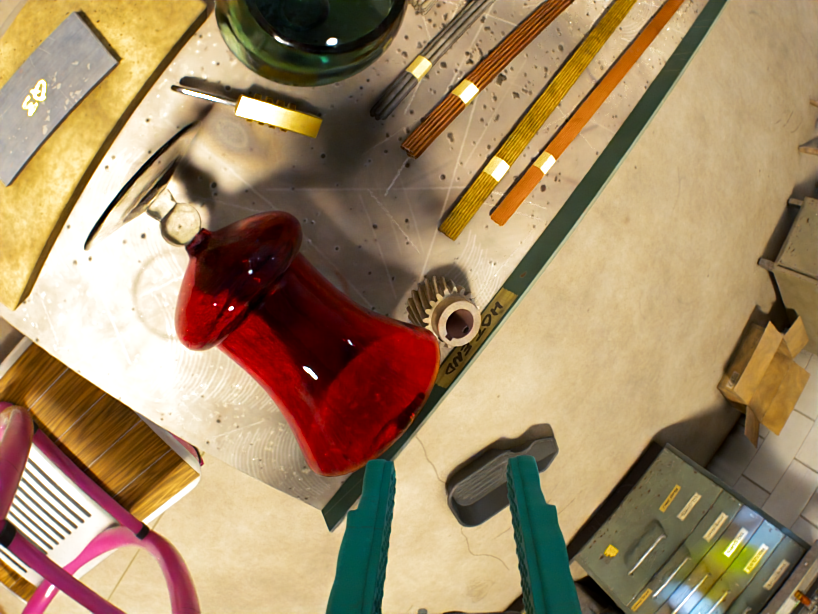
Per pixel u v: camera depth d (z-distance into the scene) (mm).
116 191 300
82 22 216
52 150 242
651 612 1422
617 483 1905
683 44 422
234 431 385
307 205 354
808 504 1652
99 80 236
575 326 1544
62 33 213
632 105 429
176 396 359
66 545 870
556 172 420
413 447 1457
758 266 1882
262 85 315
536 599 138
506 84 379
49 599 848
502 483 1638
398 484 1480
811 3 1629
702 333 1830
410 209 384
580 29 386
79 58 224
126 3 231
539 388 1566
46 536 844
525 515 176
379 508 185
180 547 1279
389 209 378
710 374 1944
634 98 428
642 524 1667
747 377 1812
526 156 405
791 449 1868
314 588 1501
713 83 1487
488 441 1555
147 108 290
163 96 292
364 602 142
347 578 151
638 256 1563
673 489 1653
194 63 293
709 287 1766
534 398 1571
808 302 1698
